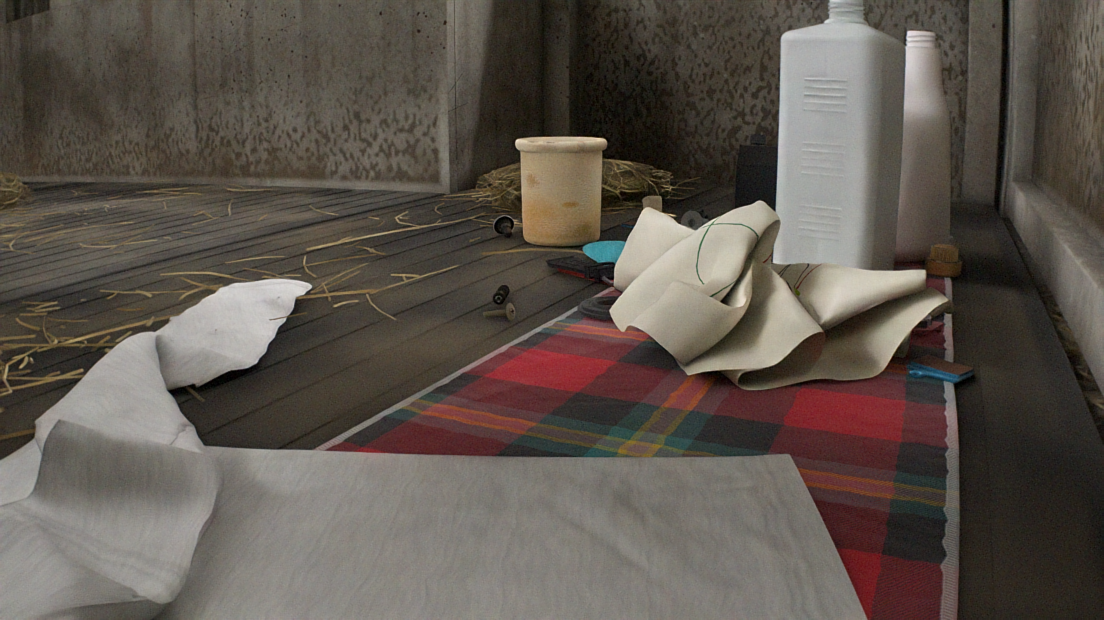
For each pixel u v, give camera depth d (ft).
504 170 3.130
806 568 0.767
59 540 0.727
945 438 1.068
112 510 0.801
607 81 4.484
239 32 4.152
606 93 4.503
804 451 1.048
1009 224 3.329
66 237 2.780
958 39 3.632
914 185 2.104
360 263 2.227
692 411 1.189
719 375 1.337
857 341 1.387
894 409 1.177
